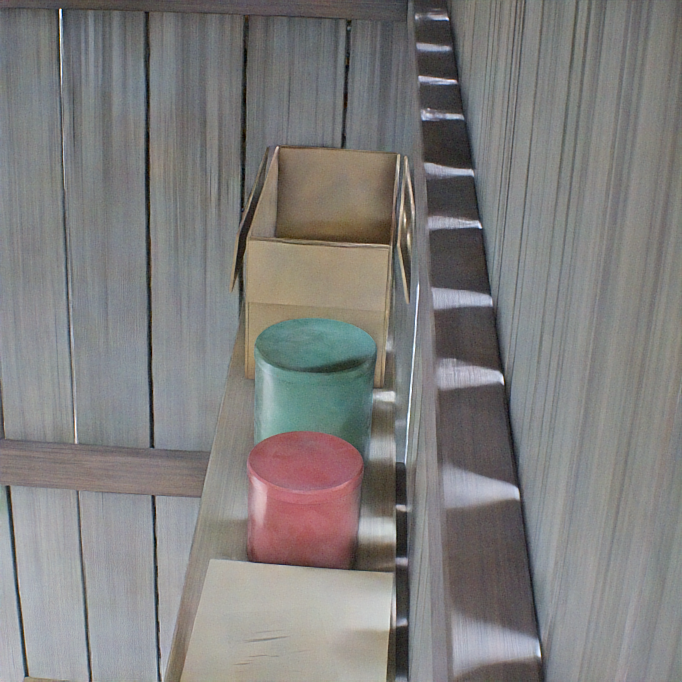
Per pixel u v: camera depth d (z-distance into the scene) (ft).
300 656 3.951
